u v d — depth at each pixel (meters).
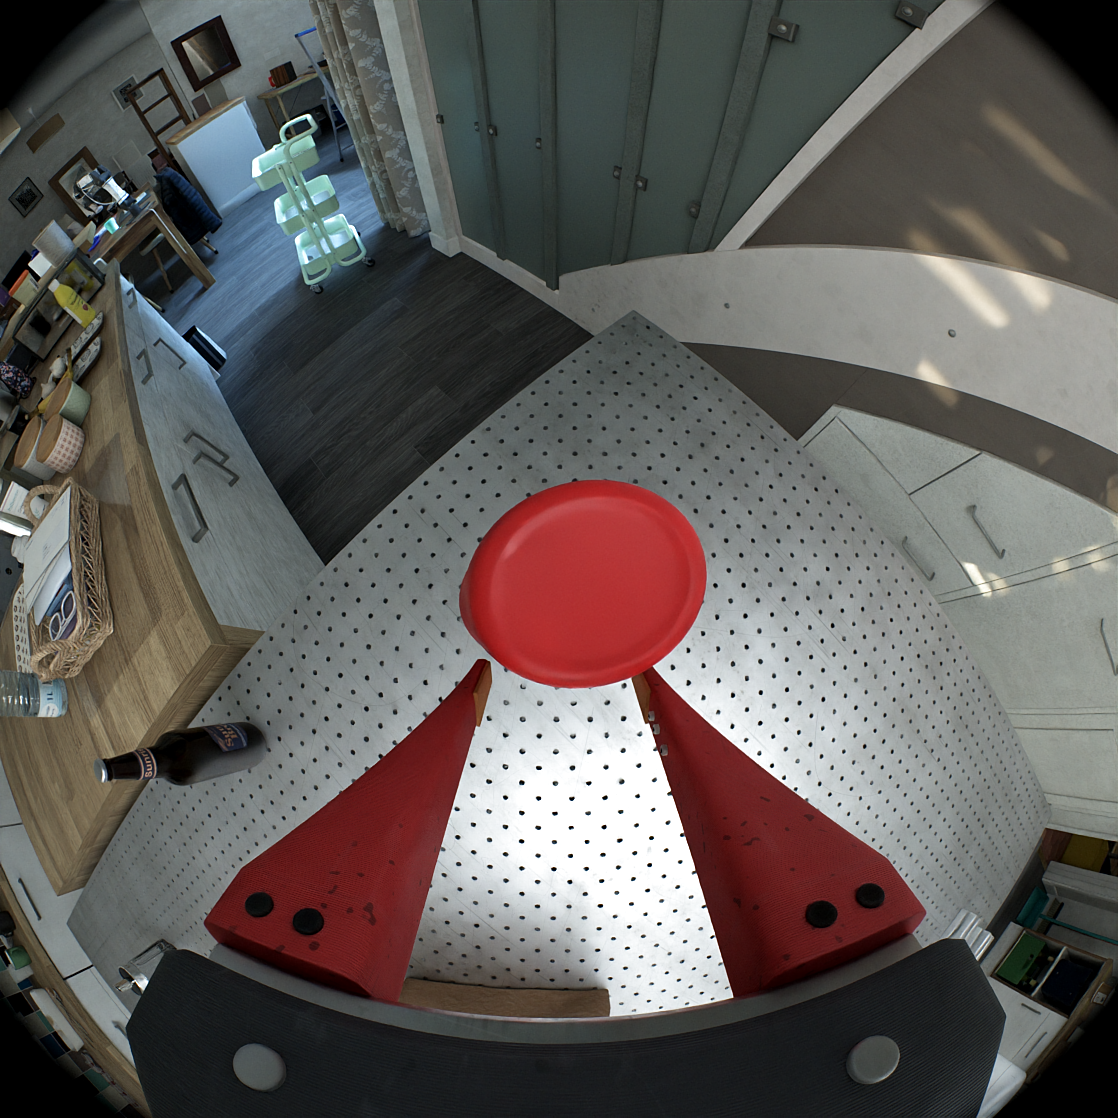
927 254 0.461
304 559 1.083
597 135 0.781
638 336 0.545
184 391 0.962
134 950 0.284
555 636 0.103
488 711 0.431
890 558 0.466
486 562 0.103
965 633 0.973
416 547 0.474
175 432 0.744
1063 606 0.563
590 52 0.536
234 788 0.399
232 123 1.432
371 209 1.904
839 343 0.799
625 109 0.658
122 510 0.471
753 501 0.485
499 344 1.582
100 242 1.107
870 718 0.417
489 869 0.386
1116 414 0.261
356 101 0.970
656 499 0.106
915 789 0.388
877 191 0.456
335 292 1.705
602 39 0.485
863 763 0.404
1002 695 0.908
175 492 0.600
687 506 0.483
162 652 0.418
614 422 0.510
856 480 1.060
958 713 0.409
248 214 2.051
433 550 0.473
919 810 0.379
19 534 0.465
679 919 0.365
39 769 0.344
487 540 0.105
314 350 1.610
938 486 0.805
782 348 0.958
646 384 0.524
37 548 0.363
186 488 0.593
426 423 1.496
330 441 1.488
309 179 2.118
